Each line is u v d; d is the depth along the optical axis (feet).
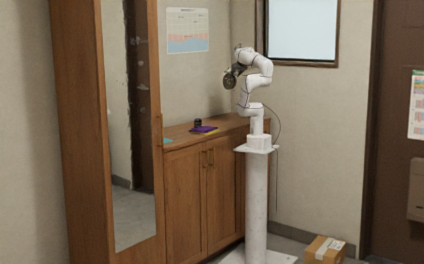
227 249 11.074
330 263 9.854
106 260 8.028
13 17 7.433
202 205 9.713
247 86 9.108
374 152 10.208
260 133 9.678
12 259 7.936
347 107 10.118
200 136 9.447
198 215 9.695
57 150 8.345
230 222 10.615
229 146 10.227
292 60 11.029
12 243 7.900
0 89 7.416
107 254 7.987
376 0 9.353
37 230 8.235
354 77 9.906
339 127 10.313
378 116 10.044
